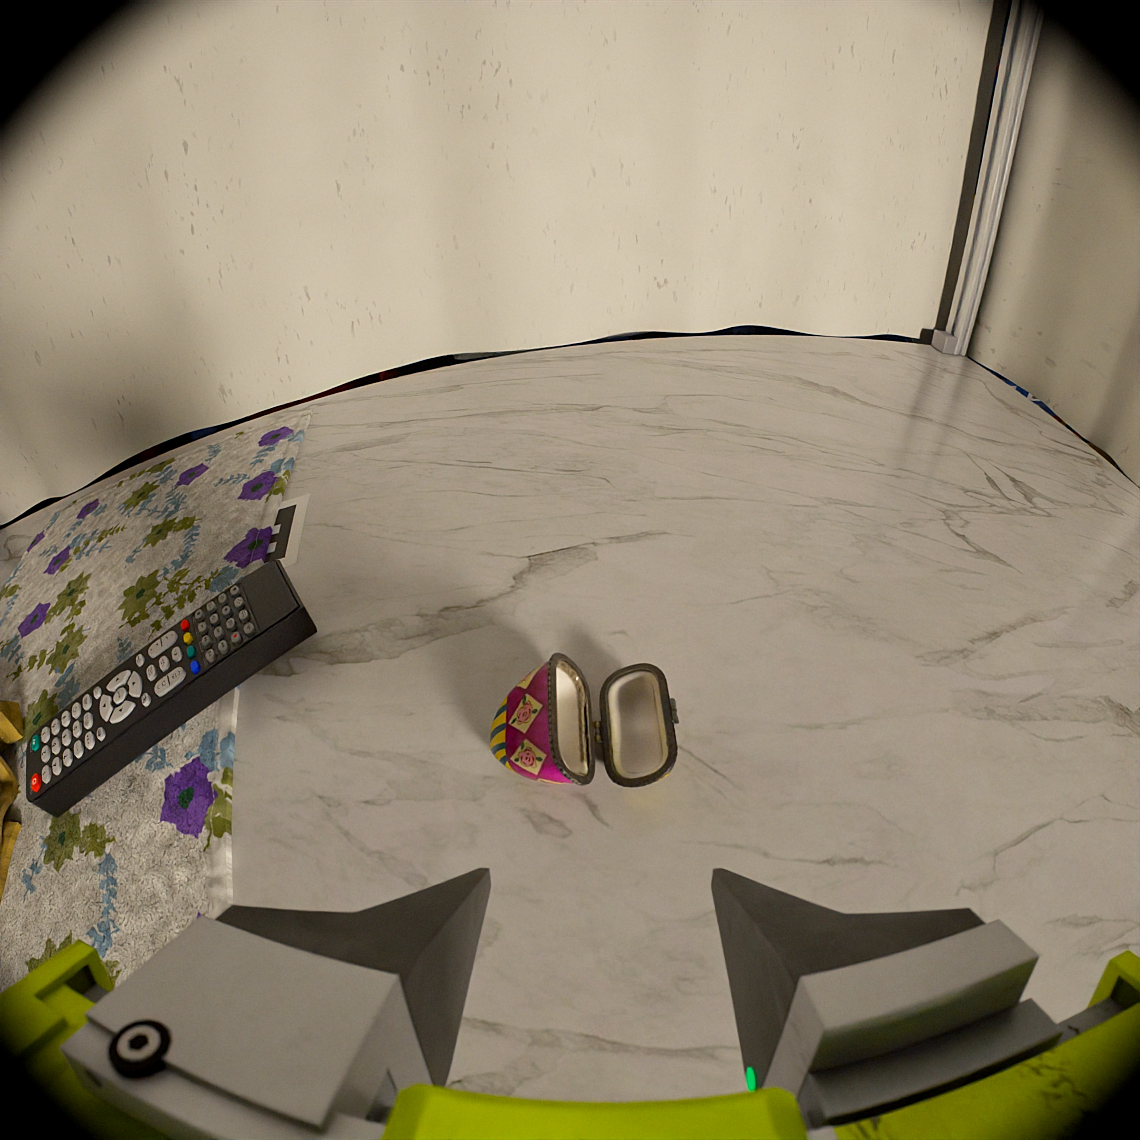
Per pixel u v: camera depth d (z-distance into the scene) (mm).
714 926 139
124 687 173
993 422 396
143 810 153
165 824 151
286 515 298
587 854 160
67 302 265
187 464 360
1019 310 442
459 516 287
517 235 381
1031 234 369
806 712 195
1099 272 305
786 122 342
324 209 319
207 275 310
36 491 362
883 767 173
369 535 279
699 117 327
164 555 272
